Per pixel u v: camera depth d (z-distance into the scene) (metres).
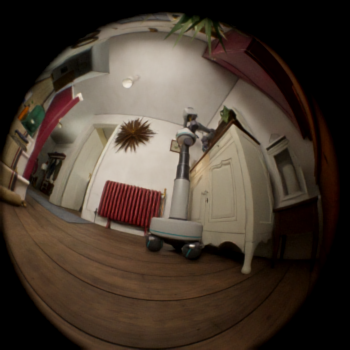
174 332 0.067
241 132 0.575
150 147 1.721
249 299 0.117
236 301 0.133
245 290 0.169
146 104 1.608
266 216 0.415
